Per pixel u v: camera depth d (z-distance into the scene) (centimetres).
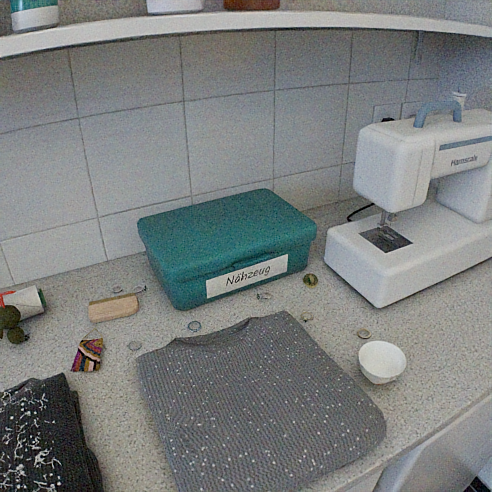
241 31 74.4
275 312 68.9
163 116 75.0
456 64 94.9
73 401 51.3
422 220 77.4
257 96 81.6
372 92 93.9
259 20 49.0
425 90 101.3
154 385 51.6
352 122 95.4
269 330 60.6
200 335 64.1
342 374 51.0
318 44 81.8
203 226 74.4
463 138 63.0
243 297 72.5
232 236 71.2
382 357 56.7
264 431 43.5
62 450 41.7
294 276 77.6
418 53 93.5
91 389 55.0
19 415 46.4
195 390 50.5
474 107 93.8
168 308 70.3
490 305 67.9
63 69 63.2
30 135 65.7
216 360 56.0
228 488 38.3
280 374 51.8
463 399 51.3
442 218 78.0
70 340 63.3
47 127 66.4
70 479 37.8
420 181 61.8
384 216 70.8
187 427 44.6
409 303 69.7
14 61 58.9
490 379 53.7
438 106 62.1
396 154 58.2
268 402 47.5
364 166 65.4
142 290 74.0
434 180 112.5
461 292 71.5
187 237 71.2
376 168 62.8
